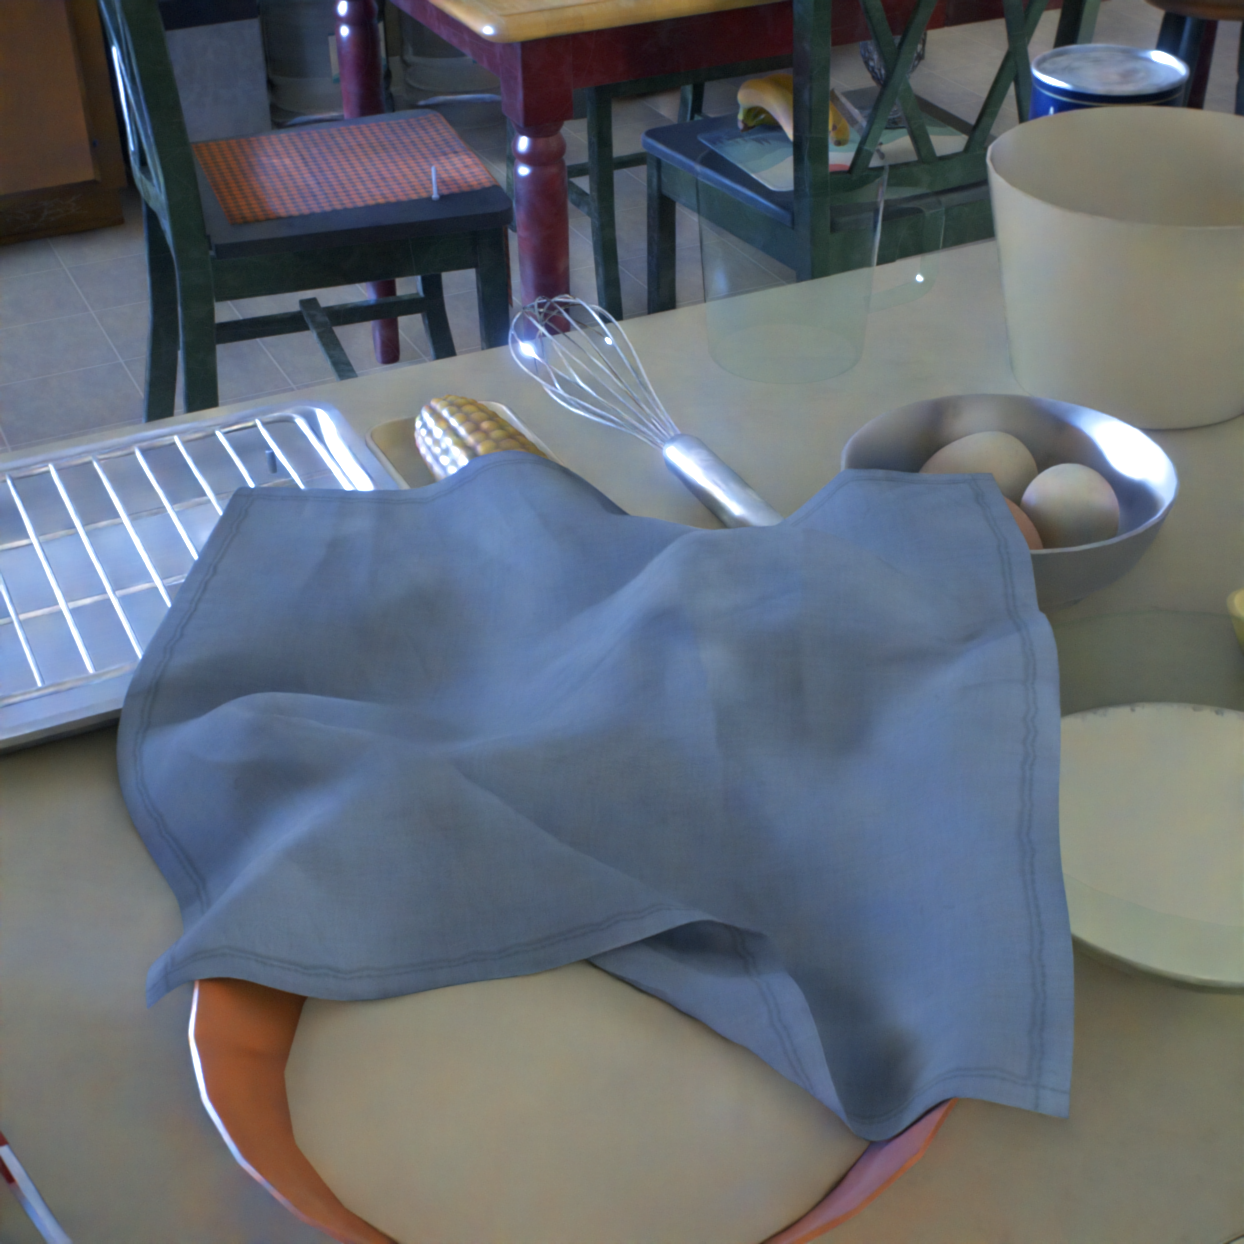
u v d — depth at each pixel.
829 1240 0.543
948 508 0.794
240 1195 0.561
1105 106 1.037
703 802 0.662
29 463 0.910
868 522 0.792
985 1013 0.556
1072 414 0.873
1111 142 1.023
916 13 2.303
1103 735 0.693
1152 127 1.020
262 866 0.619
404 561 0.815
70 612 0.790
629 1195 0.539
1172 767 0.676
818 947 0.618
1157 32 4.669
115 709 0.739
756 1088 0.571
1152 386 0.935
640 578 0.756
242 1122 0.542
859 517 0.796
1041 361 0.962
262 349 3.227
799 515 0.829
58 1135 0.582
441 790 0.648
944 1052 0.550
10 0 3.332
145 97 2.255
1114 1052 0.602
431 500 0.854
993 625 0.705
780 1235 0.530
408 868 0.634
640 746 0.671
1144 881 0.626
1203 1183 0.558
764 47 2.385
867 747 0.660
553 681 0.730
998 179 0.932
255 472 0.933
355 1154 0.555
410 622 0.783
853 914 0.619
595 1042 0.586
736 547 0.739
